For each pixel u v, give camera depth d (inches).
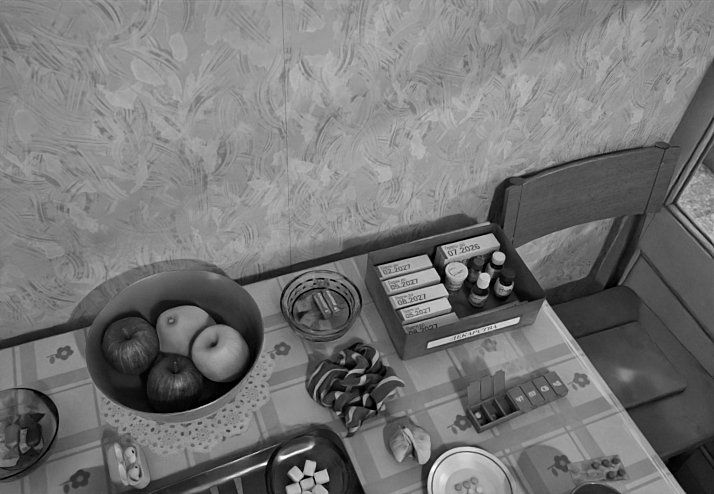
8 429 33.23
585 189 50.83
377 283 40.24
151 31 29.68
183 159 35.68
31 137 31.30
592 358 52.96
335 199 42.76
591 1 38.42
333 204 43.05
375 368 37.56
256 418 36.32
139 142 33.81
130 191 35.93
